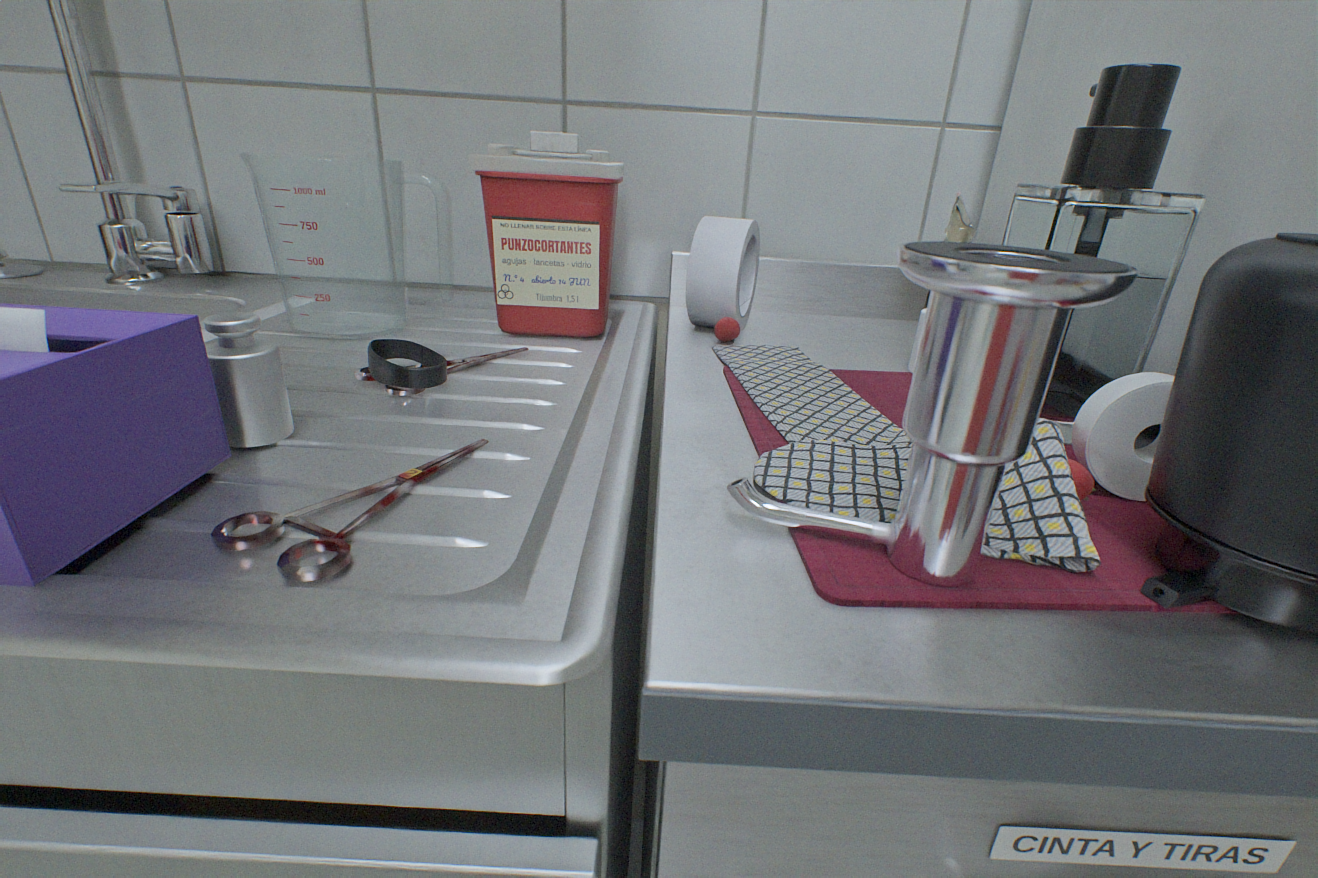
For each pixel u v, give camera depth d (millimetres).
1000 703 207
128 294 664
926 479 246
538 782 261
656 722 210
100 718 251
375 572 263
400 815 440
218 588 238
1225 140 378
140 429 277
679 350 570
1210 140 389
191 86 672
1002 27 638
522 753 254
